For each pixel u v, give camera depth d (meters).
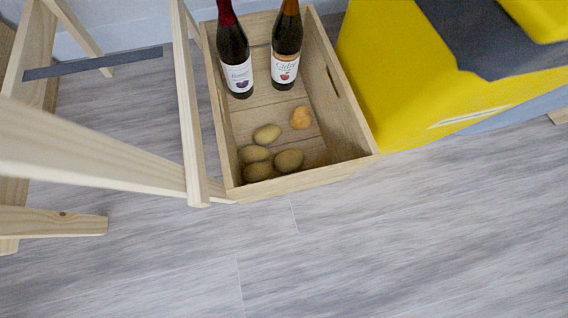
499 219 0.491
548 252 0.466
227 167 0.333
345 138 0.425
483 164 0.539
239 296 0.439
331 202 0.506
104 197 0.513
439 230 0.483
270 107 0.592
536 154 0.548
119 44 0.658
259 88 0.615
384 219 0.492
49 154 0.133
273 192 0.422
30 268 0.459
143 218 0.495
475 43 0.195
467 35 0.200
